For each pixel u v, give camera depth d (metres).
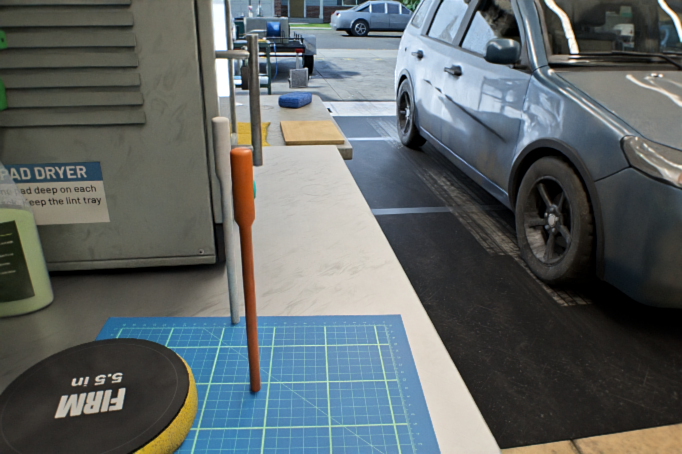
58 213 0.538
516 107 2.511
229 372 0.434
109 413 0.351
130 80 0.493
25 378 0.380
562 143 2.118
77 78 0.485
